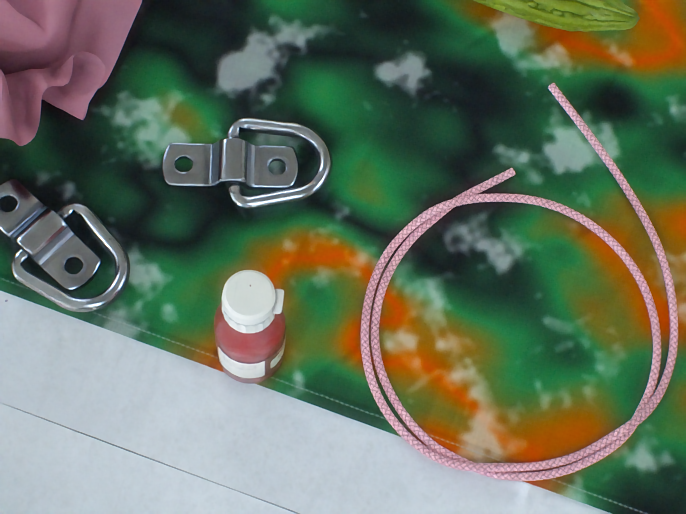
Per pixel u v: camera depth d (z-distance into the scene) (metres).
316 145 0.784
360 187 0.785
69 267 0.759
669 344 0.761
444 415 0.742
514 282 0.771
